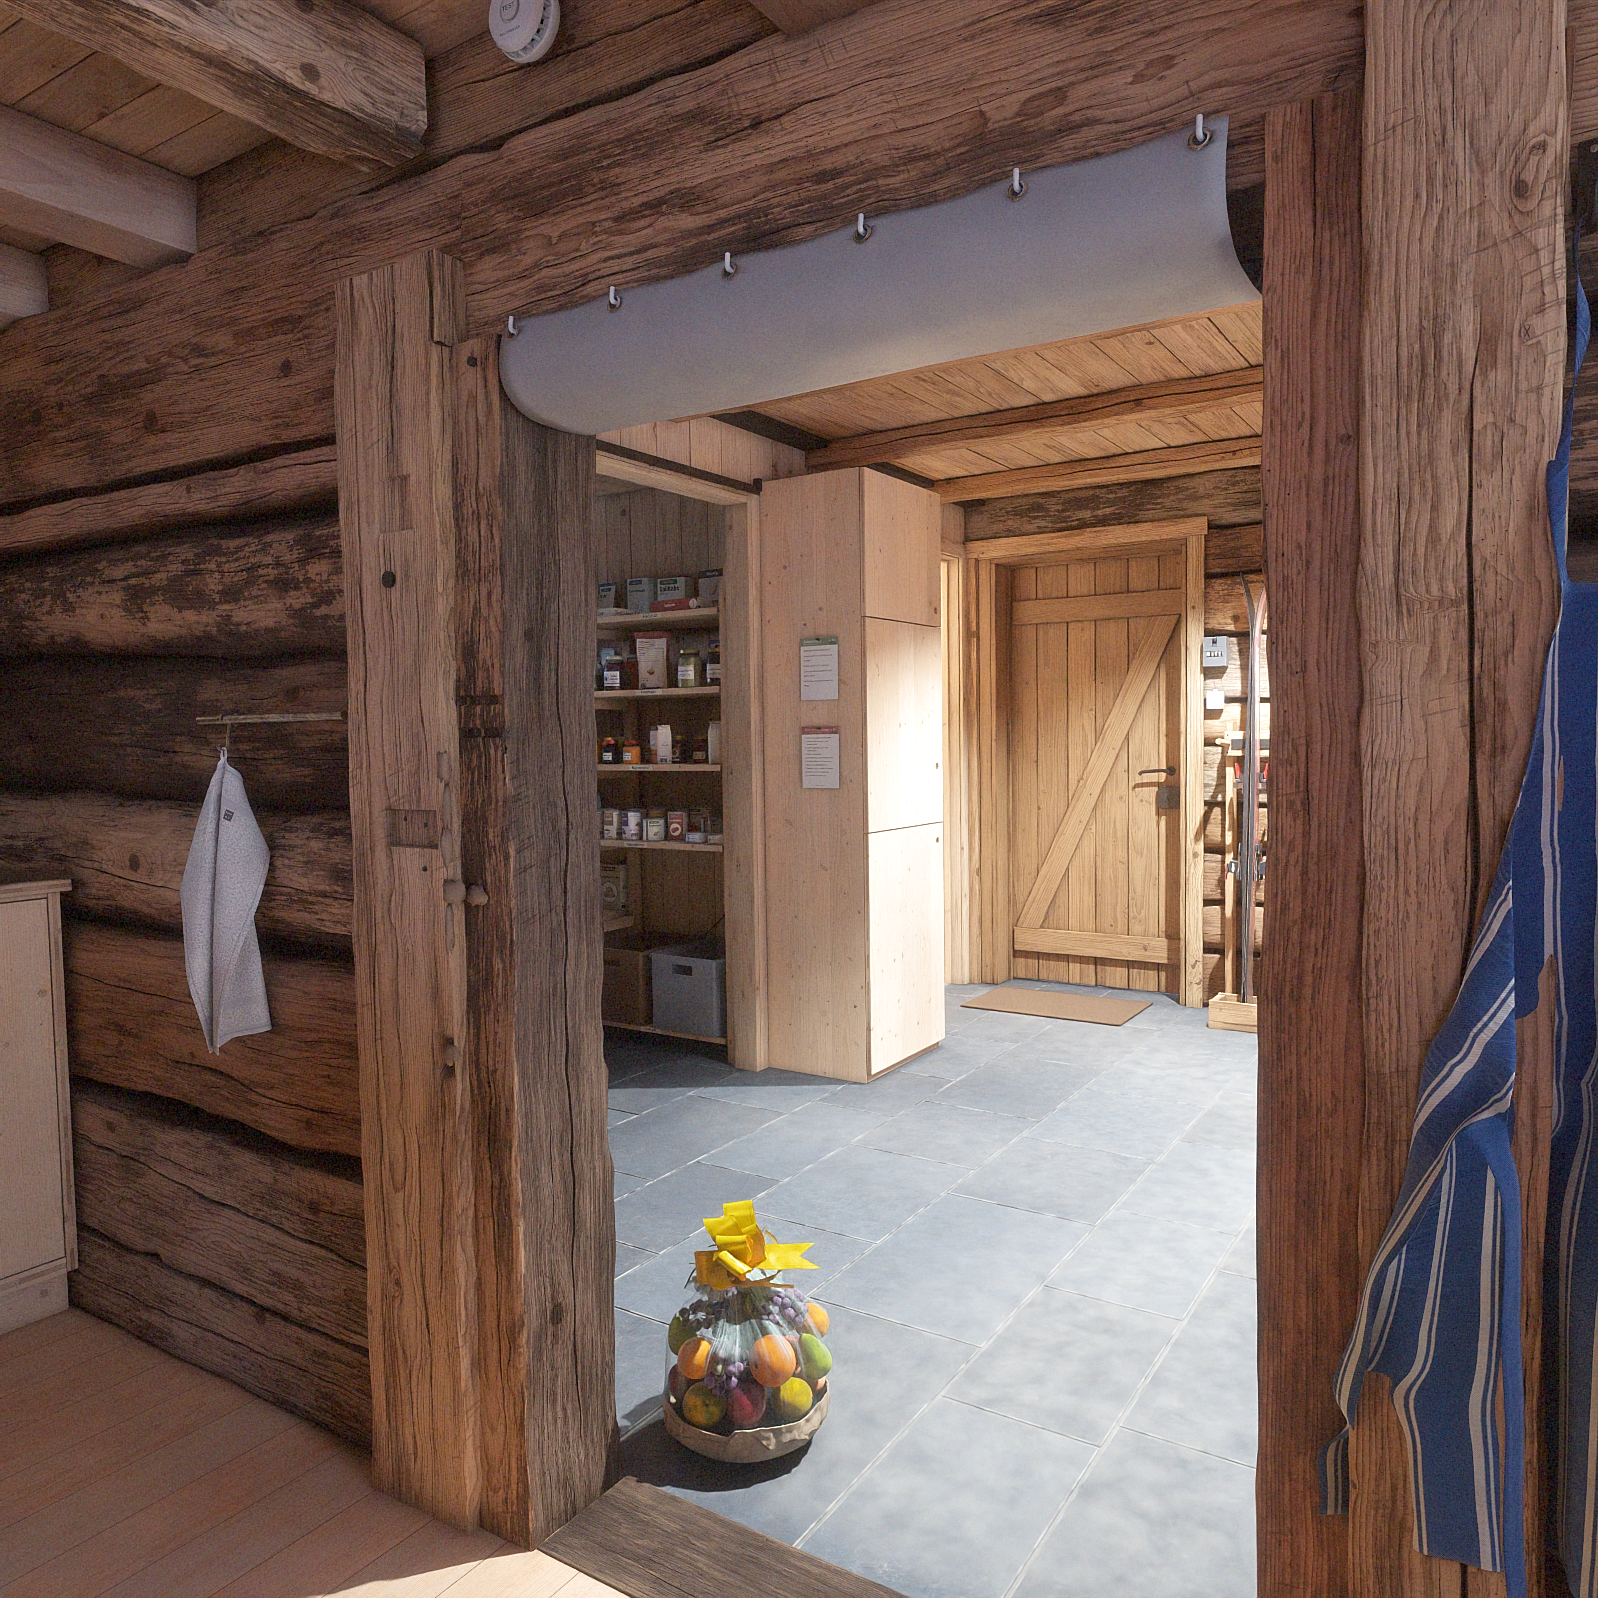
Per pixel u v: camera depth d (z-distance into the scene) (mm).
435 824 1722
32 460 2392
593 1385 1826
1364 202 1006
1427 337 984
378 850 1774
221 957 1957
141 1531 1771
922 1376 2167
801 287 1342
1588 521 1013
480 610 1675
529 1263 1708
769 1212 2922
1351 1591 1070
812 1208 2943
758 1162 3265
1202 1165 3192
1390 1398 1045
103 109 1867
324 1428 2030
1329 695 1074
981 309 1267
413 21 1651
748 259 1391
